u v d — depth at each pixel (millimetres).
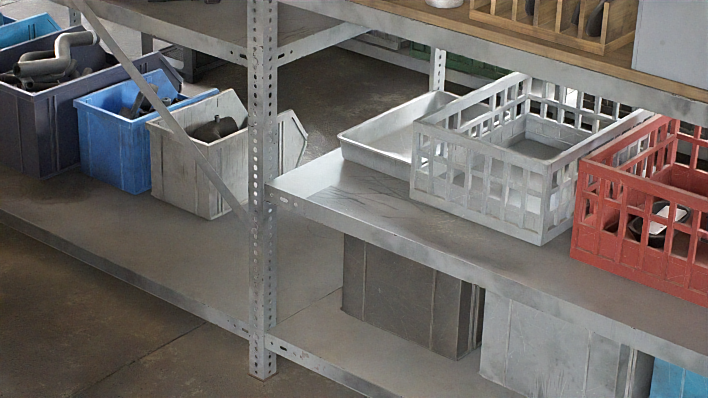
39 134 3631
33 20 4079
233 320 3122
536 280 2594
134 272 3288
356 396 3078
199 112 3660
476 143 2708
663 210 2749
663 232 2725
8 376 3114
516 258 2665
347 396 3078
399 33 2571
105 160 3652
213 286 3235
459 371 2952
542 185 2644
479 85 4453
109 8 3045
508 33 2438
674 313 2503
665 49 2257
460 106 2884
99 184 3679
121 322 3321
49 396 3051
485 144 2696
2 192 3626
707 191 2838
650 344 2446
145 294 3436
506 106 3024
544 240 2697
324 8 2664
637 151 2896
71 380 3106
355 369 2950
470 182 2757
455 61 4484
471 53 2485
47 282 3476
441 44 2520
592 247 2628
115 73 3761
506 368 2877
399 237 2733
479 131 2973
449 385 2906
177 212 3552
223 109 3728
